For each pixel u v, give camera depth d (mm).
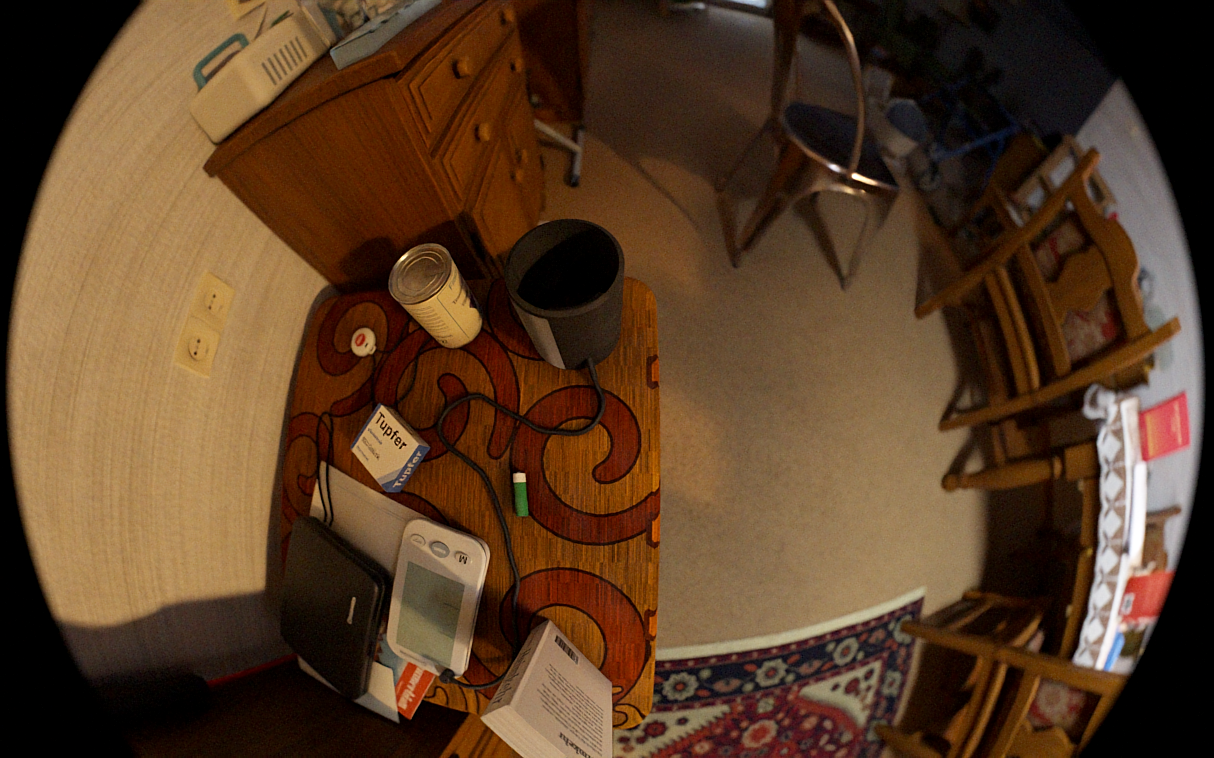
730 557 779
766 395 898
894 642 648
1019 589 593
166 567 140
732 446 861
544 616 336
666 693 667
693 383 910
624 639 327
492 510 371
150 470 153
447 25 224
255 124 172
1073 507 476
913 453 832
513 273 316
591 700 244
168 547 155
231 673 173
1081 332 256
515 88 571
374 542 355
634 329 432
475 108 404
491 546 359
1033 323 451
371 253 468
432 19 197
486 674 310
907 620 660
